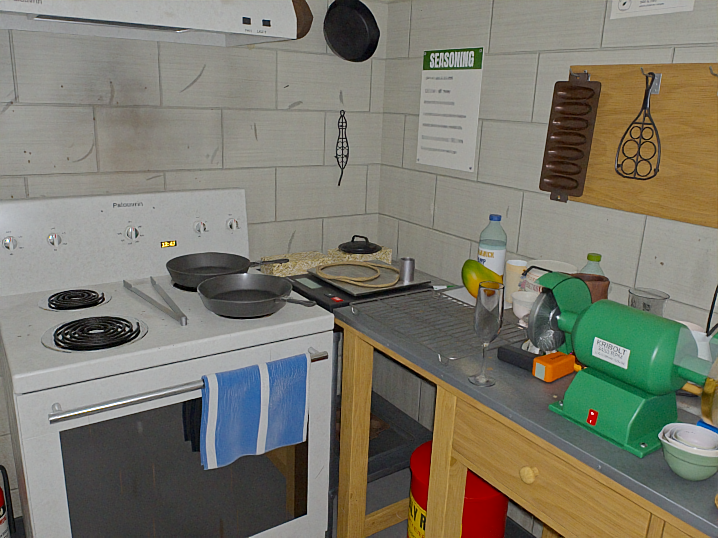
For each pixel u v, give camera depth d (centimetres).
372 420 229.8
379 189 246.3
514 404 118.6
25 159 172.0
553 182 167.9
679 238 146.0
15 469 192.0
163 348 134.9
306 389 151.7
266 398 144.3
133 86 183.6
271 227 222.8
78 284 173.3
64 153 177.4
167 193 184.5
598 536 106.5
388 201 242.2
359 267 207.2
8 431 187.9
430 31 209.7
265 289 170.6
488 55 189.2
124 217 177.9
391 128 234.7
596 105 153.4
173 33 185.3
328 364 163.4
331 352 163.0
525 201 184.2
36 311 152.7
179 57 189.1
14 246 160.5
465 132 201.4
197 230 188.6
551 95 171.6
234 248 198.6
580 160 158.5
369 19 220.0
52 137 174.5
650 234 152.1
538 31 172.4
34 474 125.8
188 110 194.9
